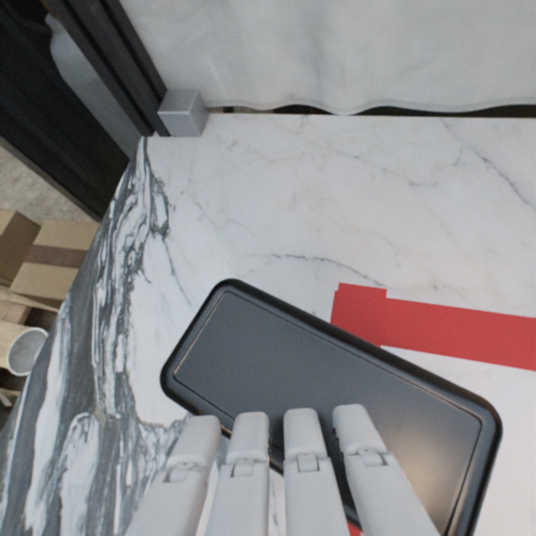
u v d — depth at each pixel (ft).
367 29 0.964
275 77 1.188
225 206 1.151
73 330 1.061
